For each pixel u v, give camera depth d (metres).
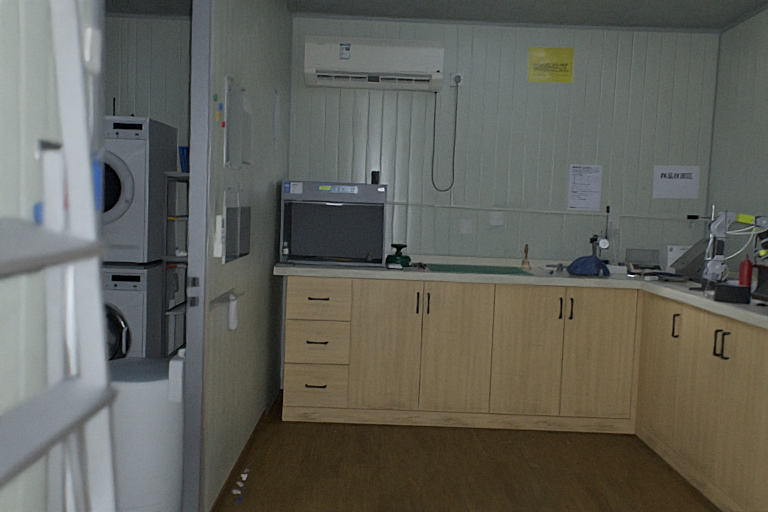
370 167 4.455
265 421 3.869
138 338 3.900
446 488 3.052
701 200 4.496
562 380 3.894
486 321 3.866
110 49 4.386
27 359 1.174
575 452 3.576
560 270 4.020
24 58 1.128
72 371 1.241
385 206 3.993
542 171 4.470
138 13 4.350
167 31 4.382
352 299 3.849
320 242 4.390
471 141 4.451
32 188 1.167
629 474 3.311
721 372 2.989
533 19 4.333
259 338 3.597
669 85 4.441
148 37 4.383
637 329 3.879
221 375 2.710
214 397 2.600
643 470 3.371
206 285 2.400
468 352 3.877
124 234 3.859
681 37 4.421
